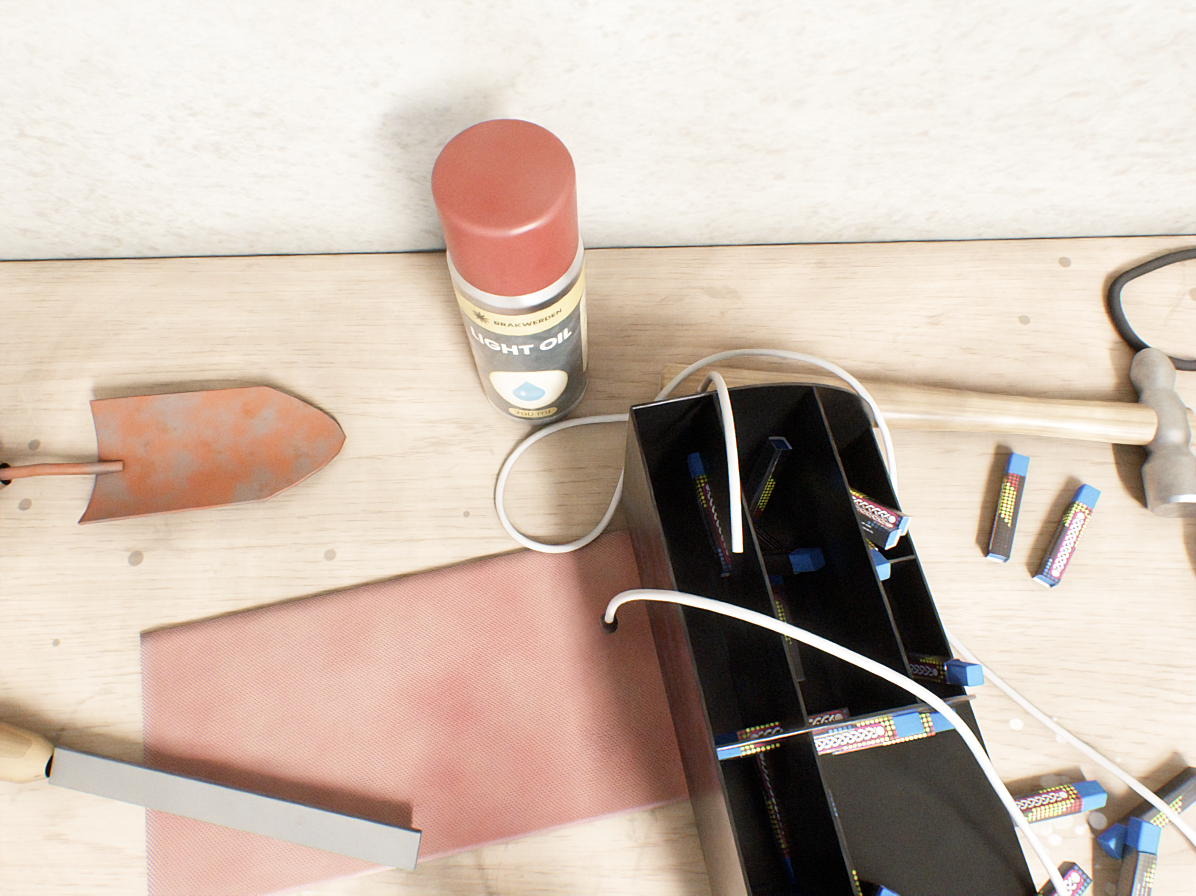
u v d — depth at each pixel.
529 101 0.472
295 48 0.439
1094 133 0.495
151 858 0.457
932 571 0.501
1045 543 0.505
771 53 0.442
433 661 0.489
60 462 0.547
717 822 0.370
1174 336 0.551
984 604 0.493
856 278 0.576
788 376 0.527
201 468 0.535
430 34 0.431
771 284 0.577
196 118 0.484
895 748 0.423
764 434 0.468
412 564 0.514
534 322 0.426
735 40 0.434
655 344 0.563
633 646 0.488
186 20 0.423
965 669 0.418
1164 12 0.419
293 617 0.501
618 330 0.568
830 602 0.451
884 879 0.401
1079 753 0.462
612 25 0.426
